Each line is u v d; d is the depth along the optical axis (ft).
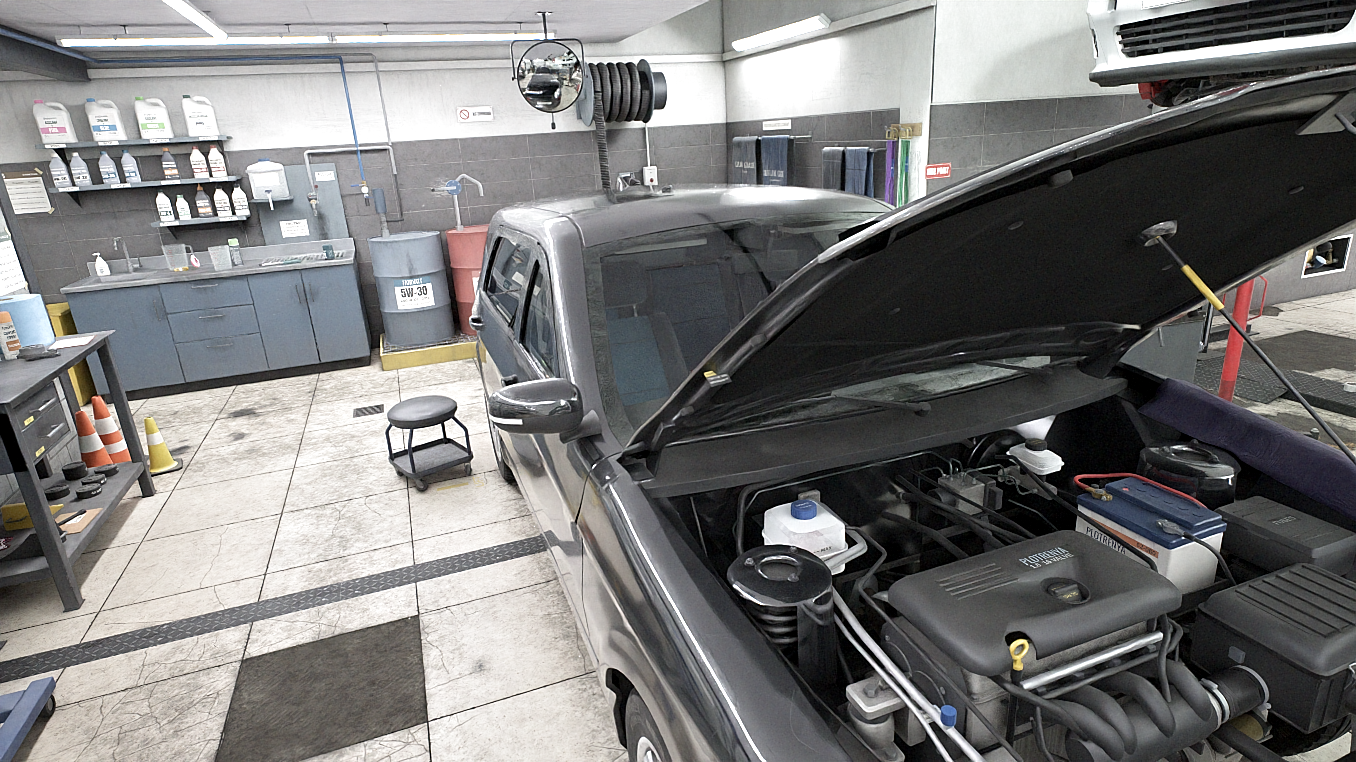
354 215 20.945
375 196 20.006
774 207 8.715
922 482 7.123
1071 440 7.308
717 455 5.942
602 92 20.779
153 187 19.108
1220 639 4.677
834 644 4.866
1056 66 16.031
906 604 4.534
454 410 12.862
